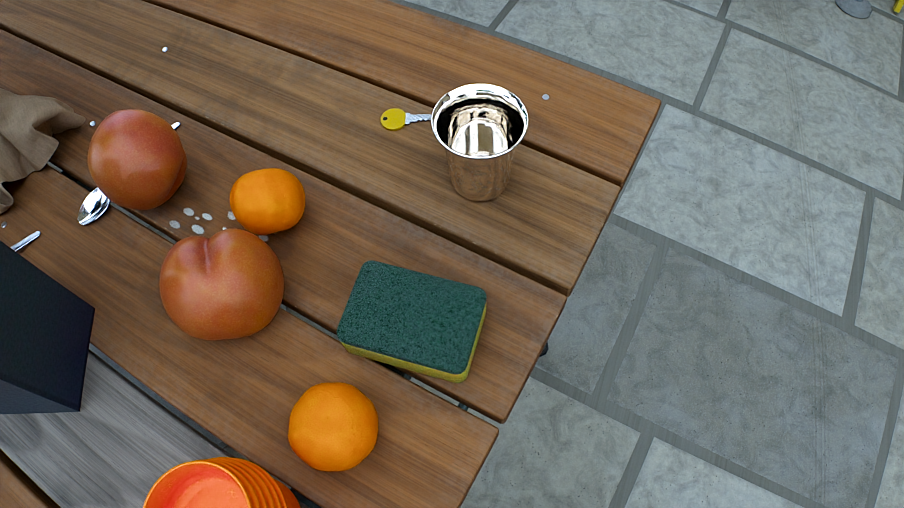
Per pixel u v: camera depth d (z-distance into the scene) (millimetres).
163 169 432
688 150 1408
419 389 411
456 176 453
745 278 1247
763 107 1475
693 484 1050
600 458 1079
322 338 429
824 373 1139
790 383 1133
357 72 554
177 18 602
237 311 382
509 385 411
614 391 1139
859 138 1429
